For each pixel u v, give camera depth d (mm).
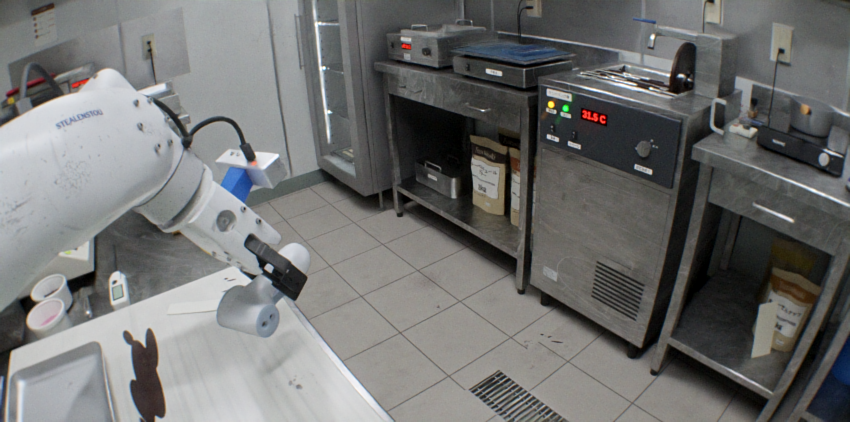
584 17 1934
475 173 2228
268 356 506
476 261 2222
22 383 403
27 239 160
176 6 2171
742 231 1603
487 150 2140
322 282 2128
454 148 2855
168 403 428
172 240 814
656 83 1414
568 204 1585
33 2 1608
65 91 1561
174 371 474
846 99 1086
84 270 680
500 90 1655
